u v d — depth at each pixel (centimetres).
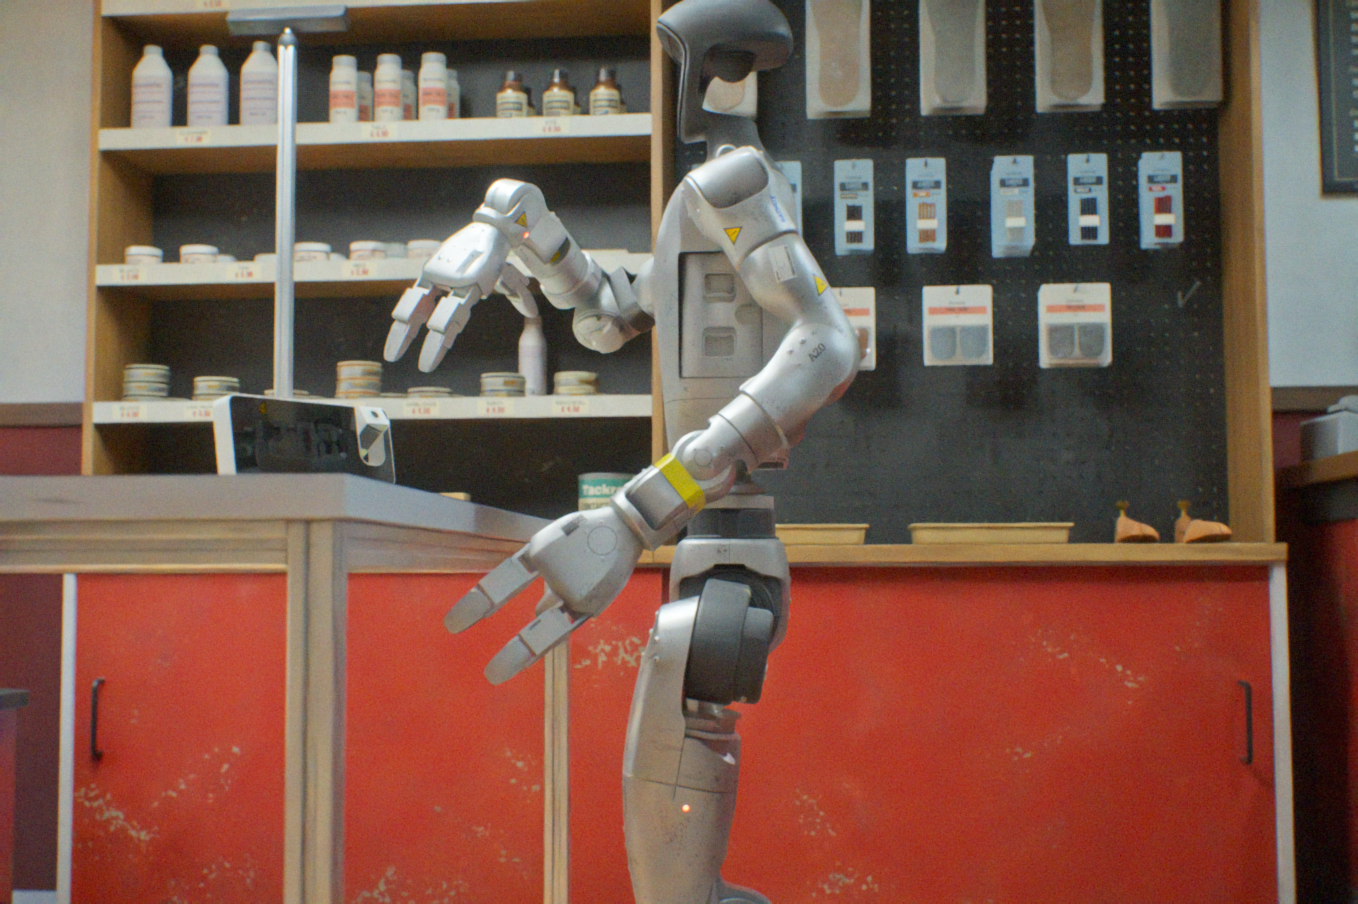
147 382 301.7
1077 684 276.4
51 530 116.6
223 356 323.4
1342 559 282.8
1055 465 307.2
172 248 325.9
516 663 147.2
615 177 318.7
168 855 286.7
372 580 286.8
